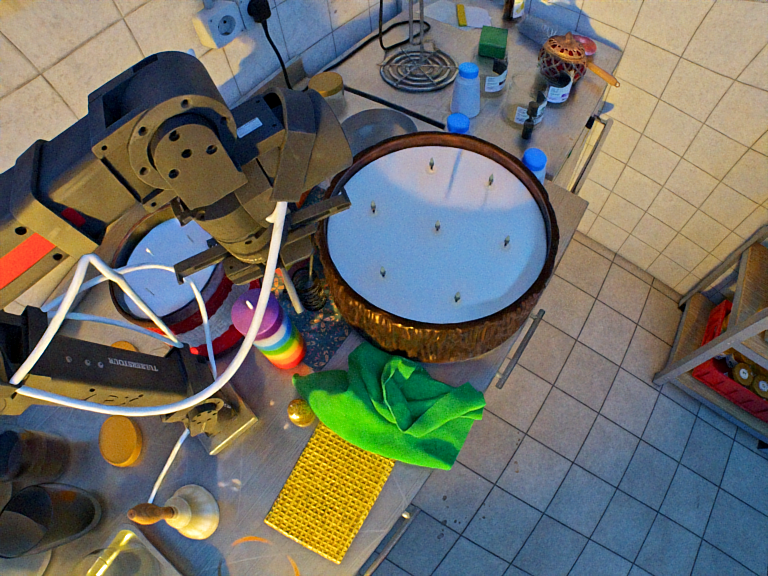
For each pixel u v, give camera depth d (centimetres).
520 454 130.0
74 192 17.6
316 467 53.3
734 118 86.3
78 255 19.8
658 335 143.9
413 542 119.7
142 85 17.9
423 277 53.8
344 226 57.8
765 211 98.1
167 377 40.7
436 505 124.7
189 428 46.7
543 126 79.0
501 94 83.8
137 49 54.1
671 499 116.4
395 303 52.5
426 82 85.2
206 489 52.4
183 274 35.7
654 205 128.8
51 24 42.4
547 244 55.0
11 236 16.8
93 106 18.2
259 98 24.9
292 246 37.8
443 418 54.0
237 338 60.9
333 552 47.9
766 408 108.0
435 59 89.4
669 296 150.6
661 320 146.4
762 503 112.2
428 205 58.7
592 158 96.5
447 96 84.0
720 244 118.7
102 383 31.8
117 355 35.6
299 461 53.9
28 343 25.5
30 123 46.0
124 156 18.4
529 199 58.4
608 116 115.0
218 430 53.3
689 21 77.1
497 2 106.0
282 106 23.6
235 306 48.6
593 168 135.9
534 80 86.0
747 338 88.1
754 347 89.2
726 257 120.4
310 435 55.7
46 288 60.9
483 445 132.3
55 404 29.2
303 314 63.6
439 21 99.1
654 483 119.8
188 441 55.8
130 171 19.3
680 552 108.2
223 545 48.9
